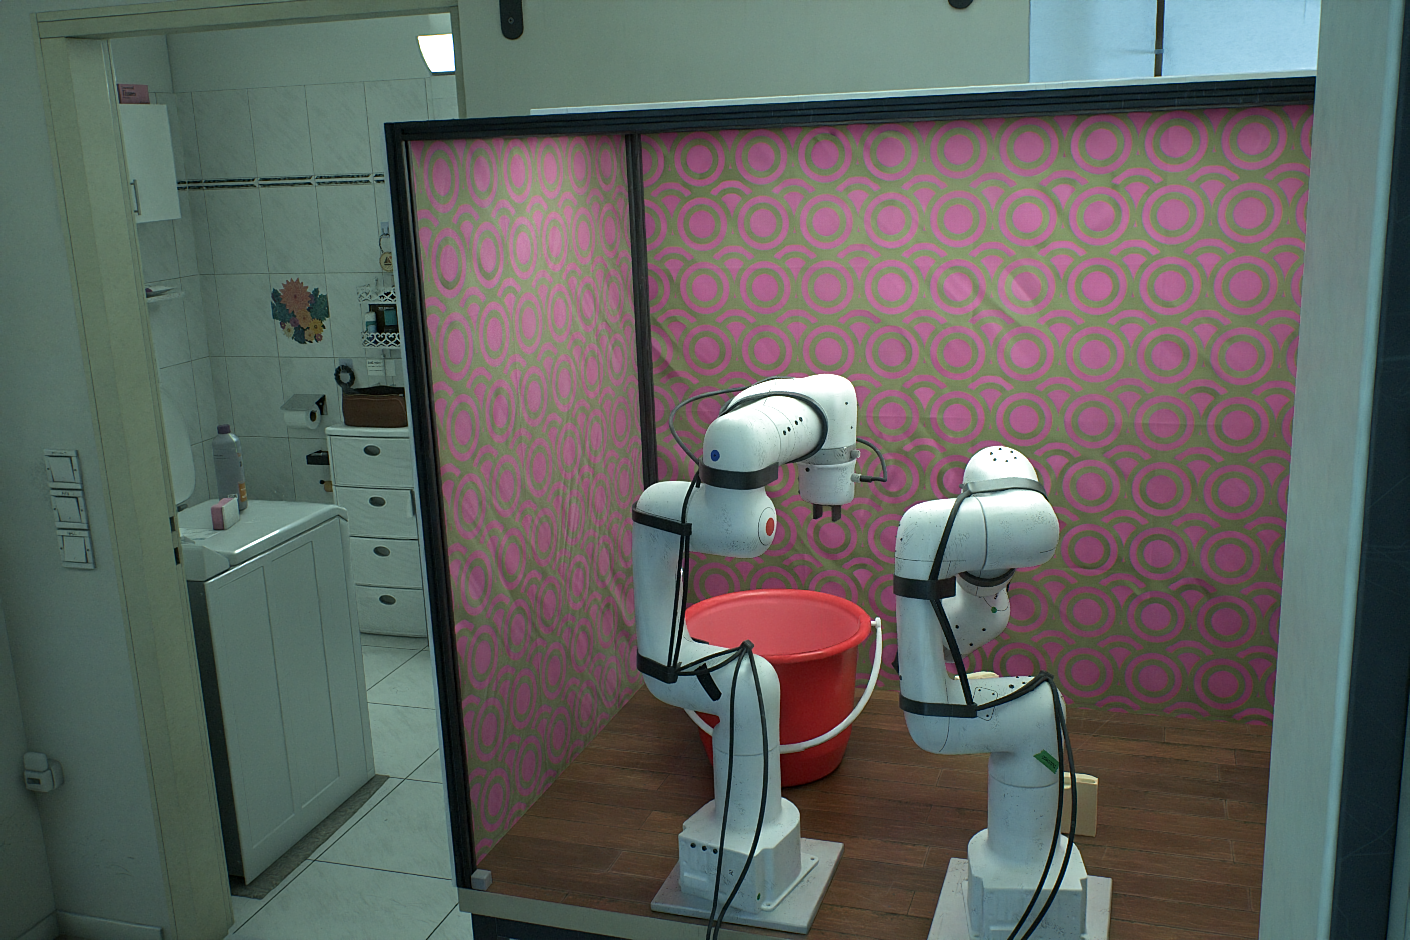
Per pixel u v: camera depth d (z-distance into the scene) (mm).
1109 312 1912
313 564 3536
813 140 1988
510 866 1684
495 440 1693
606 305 2017
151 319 5066
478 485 1655
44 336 2750
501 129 1382
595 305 1977
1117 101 1188
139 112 4731
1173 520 1954
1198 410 1906
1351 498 242
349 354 5193
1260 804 1758
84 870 3089
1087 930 1472
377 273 5070
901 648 1445
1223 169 1820
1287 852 312
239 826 3274
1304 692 293
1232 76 1476
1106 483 1972
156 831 2977
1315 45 3793
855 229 2000
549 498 1852
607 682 2078
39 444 2823
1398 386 232
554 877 1654
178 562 2936
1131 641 2017
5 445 2852
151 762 2932
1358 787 251
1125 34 3935
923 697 1421
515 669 1772
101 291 2667
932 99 1238
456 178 1574
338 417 5278
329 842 3518
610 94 2205
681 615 1531
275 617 3381
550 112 1740
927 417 2034
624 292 2083
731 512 1477
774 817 1580
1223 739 1945
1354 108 254
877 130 1955
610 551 2069
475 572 1656
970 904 1488
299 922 3157
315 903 3234
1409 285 228
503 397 1709
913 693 1430
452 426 1587
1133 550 1983
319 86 4954
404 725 4214
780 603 2013
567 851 1714
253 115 5067
